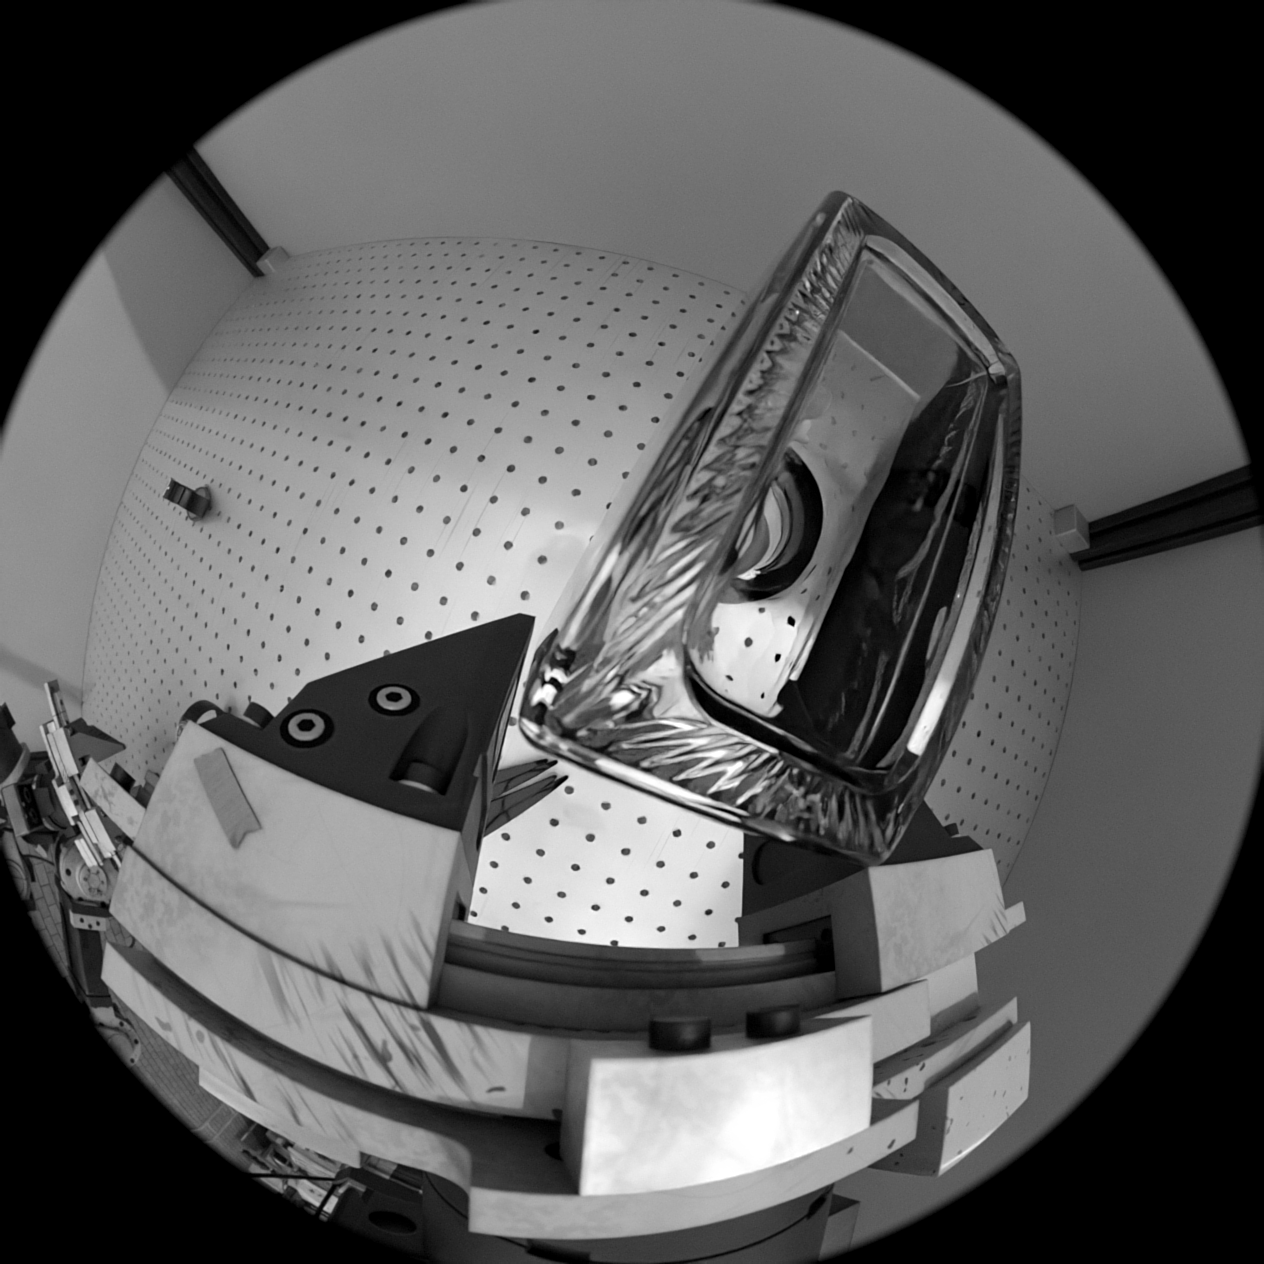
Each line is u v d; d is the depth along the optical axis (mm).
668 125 126
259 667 259
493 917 250
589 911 251
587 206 232
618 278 286
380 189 202
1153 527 140
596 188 208
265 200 158
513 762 258
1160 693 132
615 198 217
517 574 266
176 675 256
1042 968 139
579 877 253
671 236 248
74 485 159
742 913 74
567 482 270
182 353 260
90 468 181
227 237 177
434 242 292
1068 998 87
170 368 253
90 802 114
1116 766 169
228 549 266
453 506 269
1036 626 269
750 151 132
